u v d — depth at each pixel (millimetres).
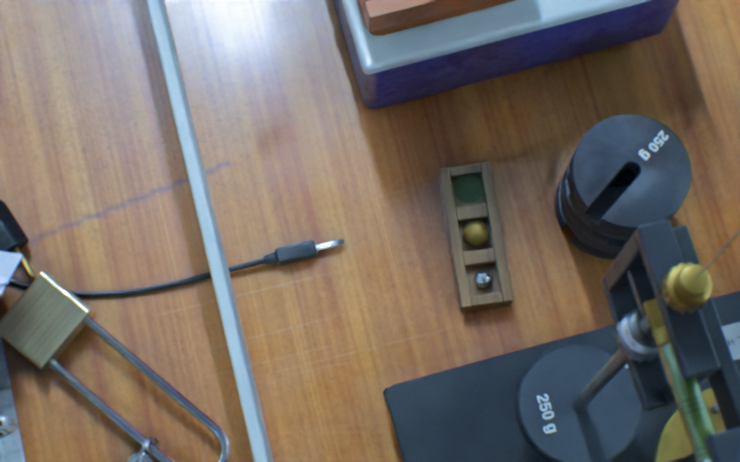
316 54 894
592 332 829
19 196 870
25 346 835
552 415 775
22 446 836
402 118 885
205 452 837
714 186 879
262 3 901
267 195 873
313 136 882
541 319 858
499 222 859
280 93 888
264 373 848
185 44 894
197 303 857
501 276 851
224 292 621
